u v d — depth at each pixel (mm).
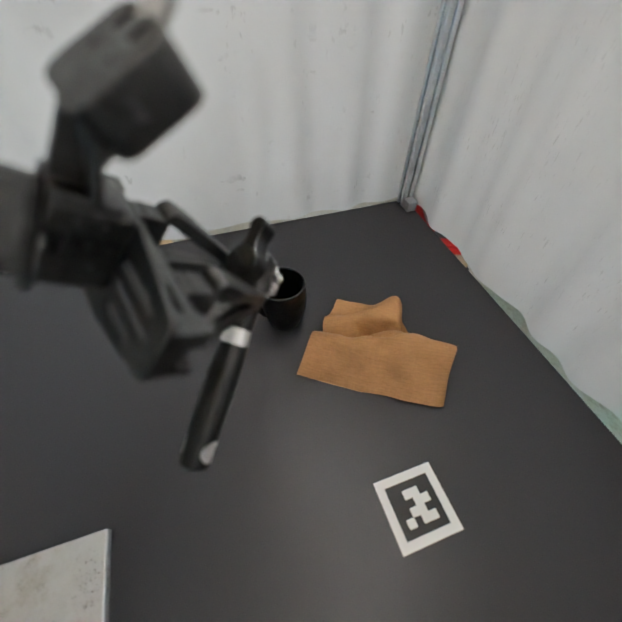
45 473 483
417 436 525
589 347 549
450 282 739
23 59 513
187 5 529
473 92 636
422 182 878
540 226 581
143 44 116
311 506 462
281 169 767
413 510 461
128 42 120
